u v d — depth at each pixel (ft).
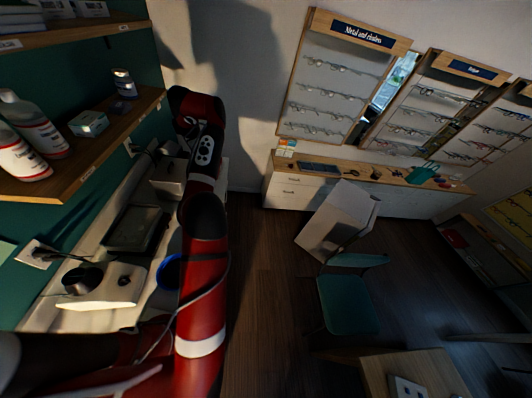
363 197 5.187
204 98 1.802
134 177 3.369
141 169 3.599
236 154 6.462
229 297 5.113
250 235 6.670
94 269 1.906
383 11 3.718
